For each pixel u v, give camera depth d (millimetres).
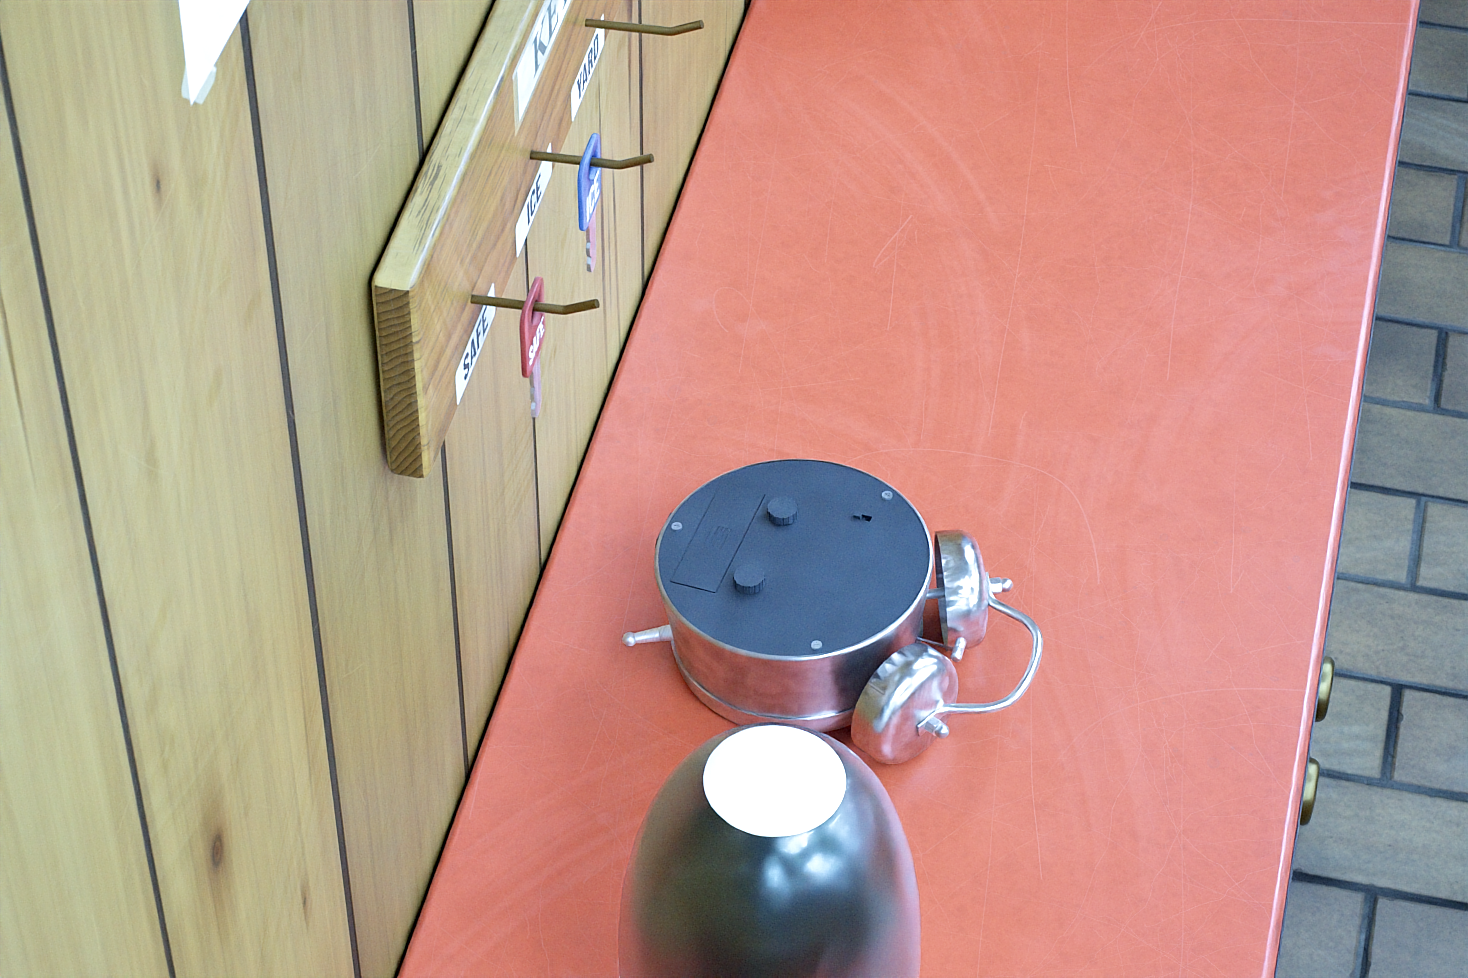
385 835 1311
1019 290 1633
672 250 1651
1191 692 1462
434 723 1361
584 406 1550
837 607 1414
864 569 1428
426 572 1303
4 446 841
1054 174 1691
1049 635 1484
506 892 1387
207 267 975
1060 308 1625
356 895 1282
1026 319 1619
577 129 1434
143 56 892
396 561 1254
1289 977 2452
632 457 1556
